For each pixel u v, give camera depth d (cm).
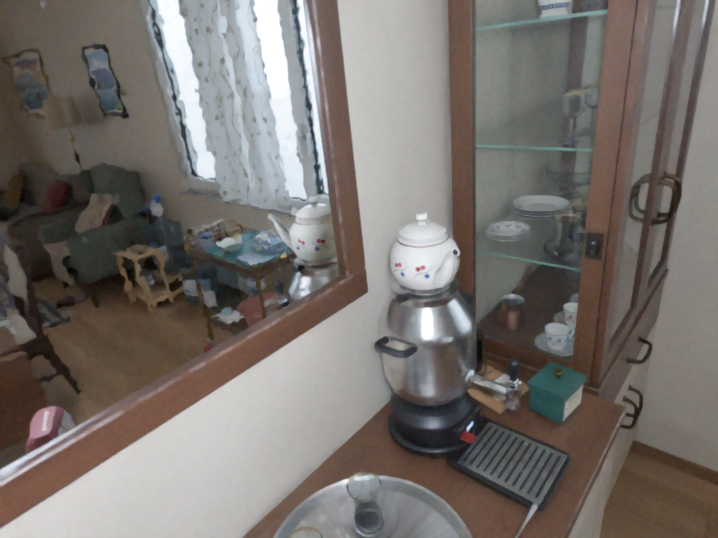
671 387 179.0
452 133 112.7
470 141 110.5
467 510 87.1
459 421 97.2
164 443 73.2
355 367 107.0
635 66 84.3
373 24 89.4
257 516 92.4
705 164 146.3
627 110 87.7
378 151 98.0
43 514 61.6
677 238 158.9
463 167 114.2
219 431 81.0
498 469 92.8
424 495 89.2
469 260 123.3
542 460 93.6
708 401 172.1
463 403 100.2
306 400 96.5
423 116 107.5
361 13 86.5
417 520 85.9
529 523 83.5
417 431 97.4
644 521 171.1
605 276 101.9
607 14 84.0
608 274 101.3
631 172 94.7
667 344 174.0
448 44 109.3
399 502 89.8
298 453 98.0
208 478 81.2
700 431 178.1
